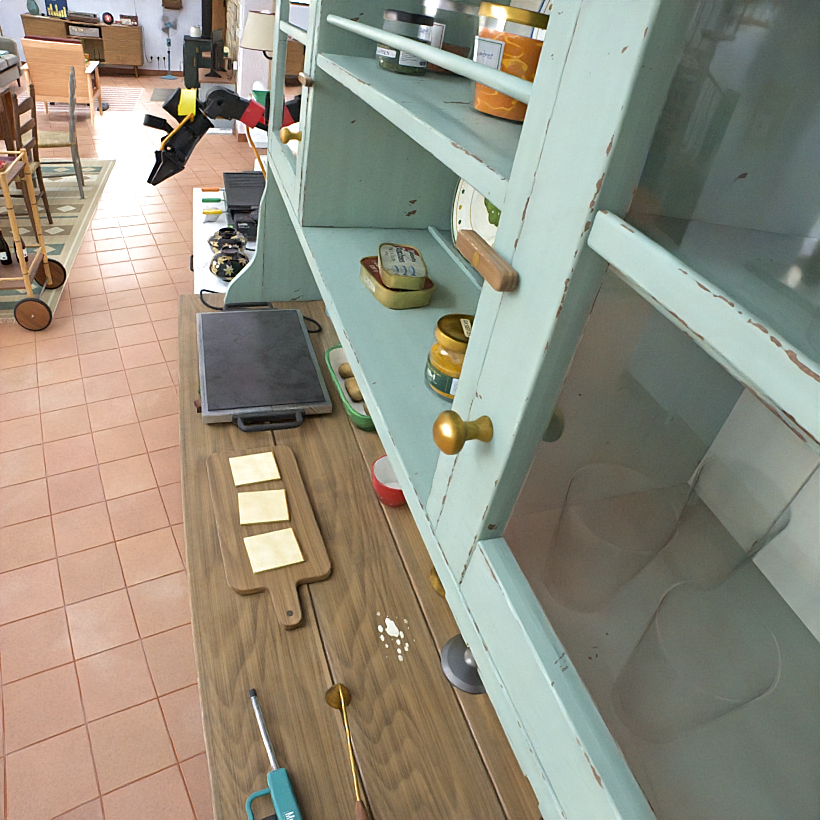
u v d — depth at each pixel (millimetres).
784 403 156
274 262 1361
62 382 2350
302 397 1093
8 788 1174
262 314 1305
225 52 6579
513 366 301
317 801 582
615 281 331
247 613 757
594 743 266
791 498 428
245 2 4962
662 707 344
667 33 187
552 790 294
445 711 698
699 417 465
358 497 969
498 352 315
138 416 2279
